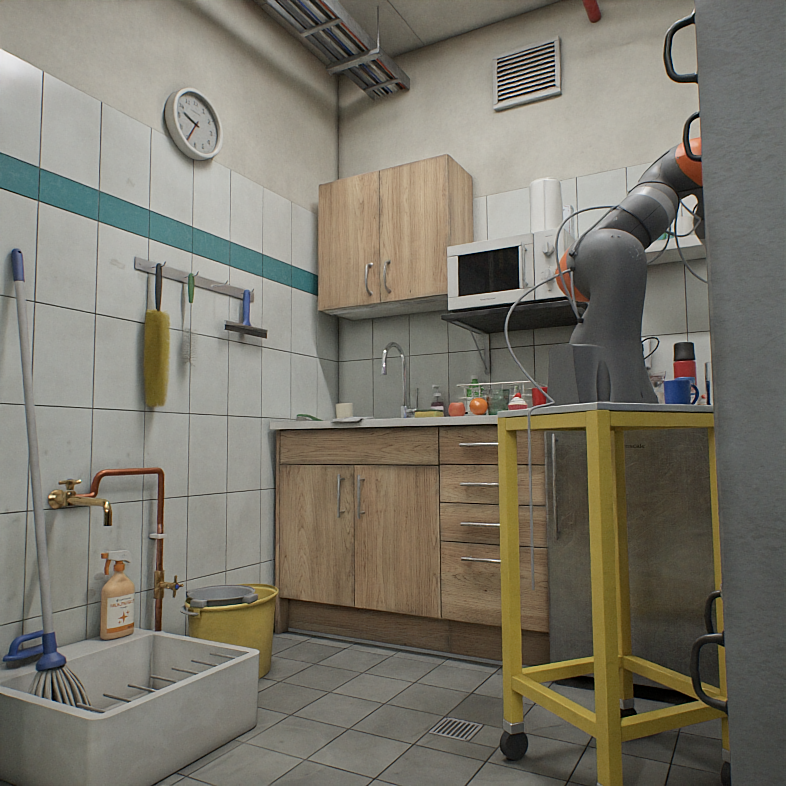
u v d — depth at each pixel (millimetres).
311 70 3185
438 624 2435
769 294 820
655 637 1978
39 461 1878
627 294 1524
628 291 1524
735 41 859
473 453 2344
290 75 3032
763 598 802
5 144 1833
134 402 2176
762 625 800
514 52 2894
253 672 1805
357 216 2931
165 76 2365
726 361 839
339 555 2589
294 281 2981
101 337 2077
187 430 2375
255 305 2736
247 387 2669
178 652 1968
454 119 3048
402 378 2991
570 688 2081
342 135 3354
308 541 2666
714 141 863
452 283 2547
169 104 2342
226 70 2651
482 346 2901
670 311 2533
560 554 2132
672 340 2523
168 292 2326
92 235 2065
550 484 2163
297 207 3027
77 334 2003
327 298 2981
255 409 2706
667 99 2594
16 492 1815
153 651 2018
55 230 1954
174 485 2310
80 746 1399
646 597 1997
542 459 2222
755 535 810
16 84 1869
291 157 3010
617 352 1525
